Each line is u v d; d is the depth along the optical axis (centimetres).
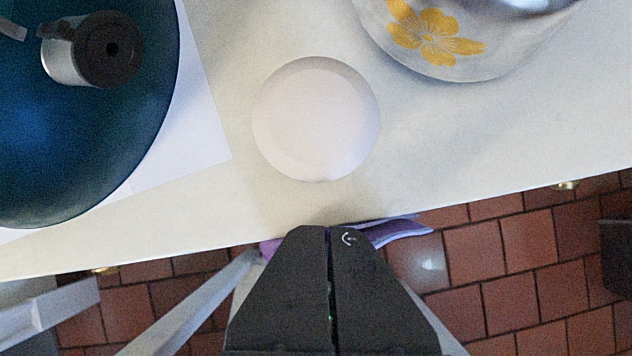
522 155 31.6
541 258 118.1
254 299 16.5
